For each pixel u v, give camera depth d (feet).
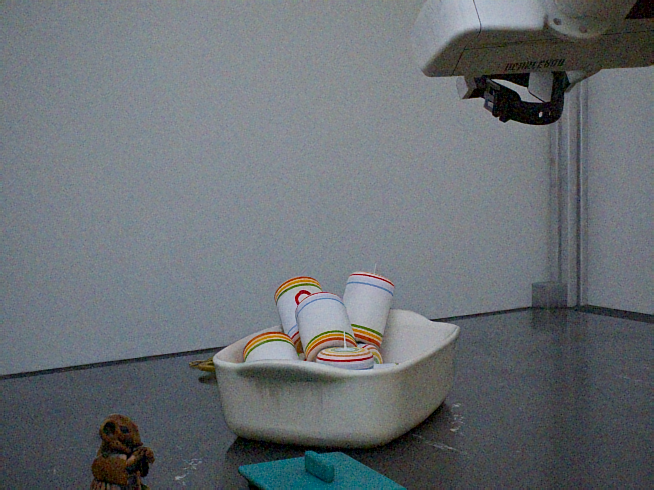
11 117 4.243
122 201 4.497
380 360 3.761
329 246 5.021
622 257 5.481
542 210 5.663
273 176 4.847
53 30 4.302
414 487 2.825
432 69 2.668
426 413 3.360
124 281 4.527
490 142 5.456
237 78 4.723
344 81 4.998
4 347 4.293
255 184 4.804
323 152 4.969
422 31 2.659
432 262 5.327
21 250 4.300
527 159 5.587
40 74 4.288
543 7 2.613
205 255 4.706
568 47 2.720
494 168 5.481
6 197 4.255
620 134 5.435
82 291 4.438
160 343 4.629
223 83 4.691
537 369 4.174
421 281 5.301
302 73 4.884
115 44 4.434
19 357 4.326
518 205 5.578
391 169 5.165
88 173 4.415
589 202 5.638
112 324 4.514
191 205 4.656
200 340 4.723
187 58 4.598
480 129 5.418
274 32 4.798
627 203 5.430
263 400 3.176
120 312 4.528
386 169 5.150
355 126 5.046
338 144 5.006
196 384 4.048
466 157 5.386
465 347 4.626
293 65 4.858
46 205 4.337
